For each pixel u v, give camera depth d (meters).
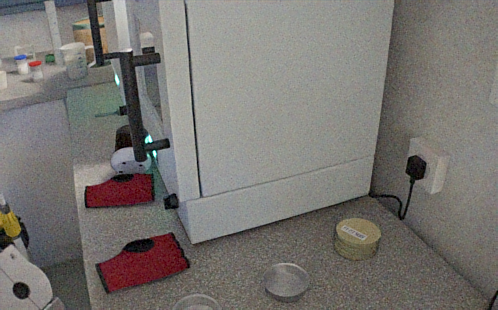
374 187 1.035
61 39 2.069
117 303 0.690
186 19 0.615
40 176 1.706
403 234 0.842
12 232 1.169
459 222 0.789
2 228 1.200
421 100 0.824
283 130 0.760
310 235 0.845
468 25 0.677
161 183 1.005
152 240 0.778
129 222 0.878
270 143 0.762
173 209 0.918
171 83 0.639
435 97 0.787
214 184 0.753
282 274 0.751
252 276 0.750
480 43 0.662
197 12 0.602
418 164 0.794
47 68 1.771
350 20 0.711
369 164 0.891
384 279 0.738
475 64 0.682
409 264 0.768
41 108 1.586
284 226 0.870
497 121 0.664
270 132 0.751
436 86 0.778
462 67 0.710
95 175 1.034
